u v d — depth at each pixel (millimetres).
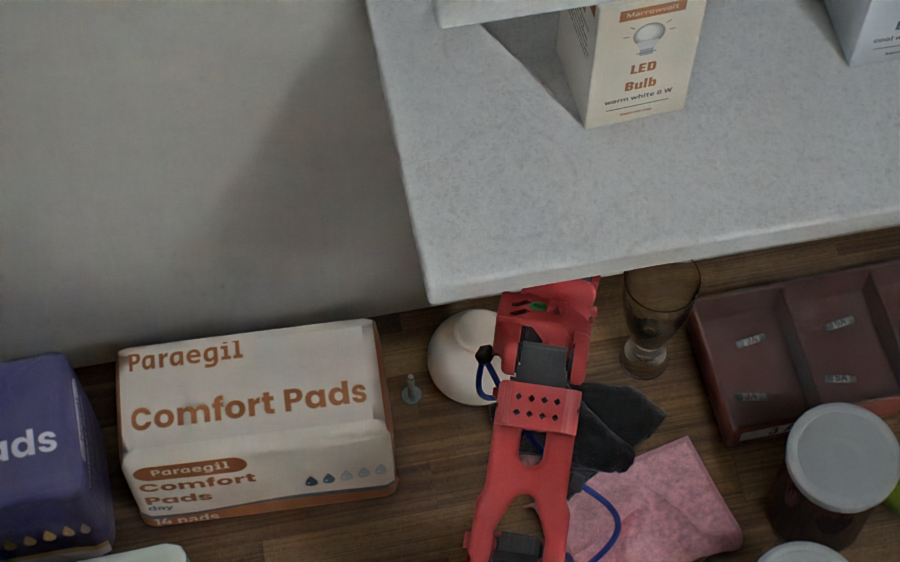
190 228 1200
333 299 1335
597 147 936
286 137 1121
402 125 945
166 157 1115
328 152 1147
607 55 882
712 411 1327
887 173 925
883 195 918
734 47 971
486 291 905
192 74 1040
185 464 1180
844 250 1402
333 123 1118
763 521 1279
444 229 910
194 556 1270
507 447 1008
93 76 1023
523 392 1004
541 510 1002
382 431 1187
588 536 1257
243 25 1007
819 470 1173
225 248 1233
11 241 1169
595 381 1342
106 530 1234
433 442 1316
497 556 1006
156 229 1192
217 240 1221
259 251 1247
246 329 1352
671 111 948
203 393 1197
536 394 1003
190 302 1295
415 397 1325
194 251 1229
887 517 1280
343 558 1268
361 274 1308
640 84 914
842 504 1159
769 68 963
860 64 962
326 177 1175
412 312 1376
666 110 945
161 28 995
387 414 1196
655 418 1316
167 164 1122
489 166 930
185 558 1070
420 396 1325
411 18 985
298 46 1036
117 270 1231
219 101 1071
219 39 1015
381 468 1236
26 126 1054
